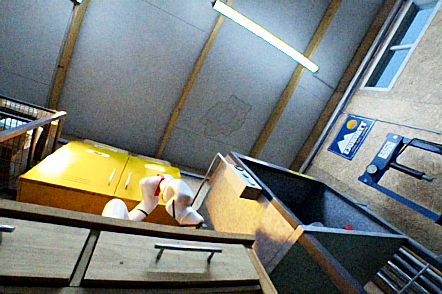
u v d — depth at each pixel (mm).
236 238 578
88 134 1990
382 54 2215
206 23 1912
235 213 982
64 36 1494
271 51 2233
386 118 1963
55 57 1636
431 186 1454
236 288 423
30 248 303
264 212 799
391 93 1991
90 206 937
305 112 2726
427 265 1148
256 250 754
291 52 2088
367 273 1005
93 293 296
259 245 751
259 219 810
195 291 377
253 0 1947
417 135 1659
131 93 1969
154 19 1762
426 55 1775
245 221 887
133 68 1881
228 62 2142
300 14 2151
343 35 2425
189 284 383
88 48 1692
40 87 1688
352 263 862
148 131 2180
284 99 2421
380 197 1771
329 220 1456
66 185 869
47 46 1585
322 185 1611
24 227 332
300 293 815
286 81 2447
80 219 403
